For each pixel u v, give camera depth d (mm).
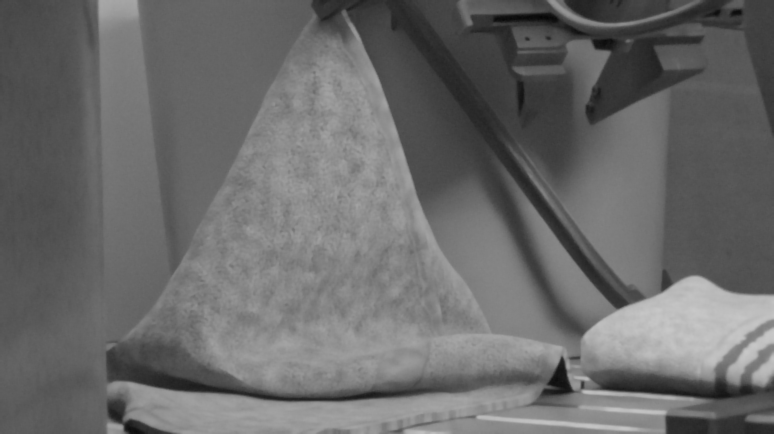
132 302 1352
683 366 896
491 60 1097
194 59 1132
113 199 1339
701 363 890
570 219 1076
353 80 884
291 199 871
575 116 1115
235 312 866
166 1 1134
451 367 871
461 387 880
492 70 1098
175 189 1141
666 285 1299
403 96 1103
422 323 954
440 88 1099
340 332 918
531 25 979
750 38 549
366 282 917
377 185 895
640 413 834
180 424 772
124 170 1347
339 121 880
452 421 817
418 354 868
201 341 861
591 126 1121
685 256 2300
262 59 1122
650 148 1165
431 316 956
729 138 2386
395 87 1104
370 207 896
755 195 2437
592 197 1125
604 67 1050
